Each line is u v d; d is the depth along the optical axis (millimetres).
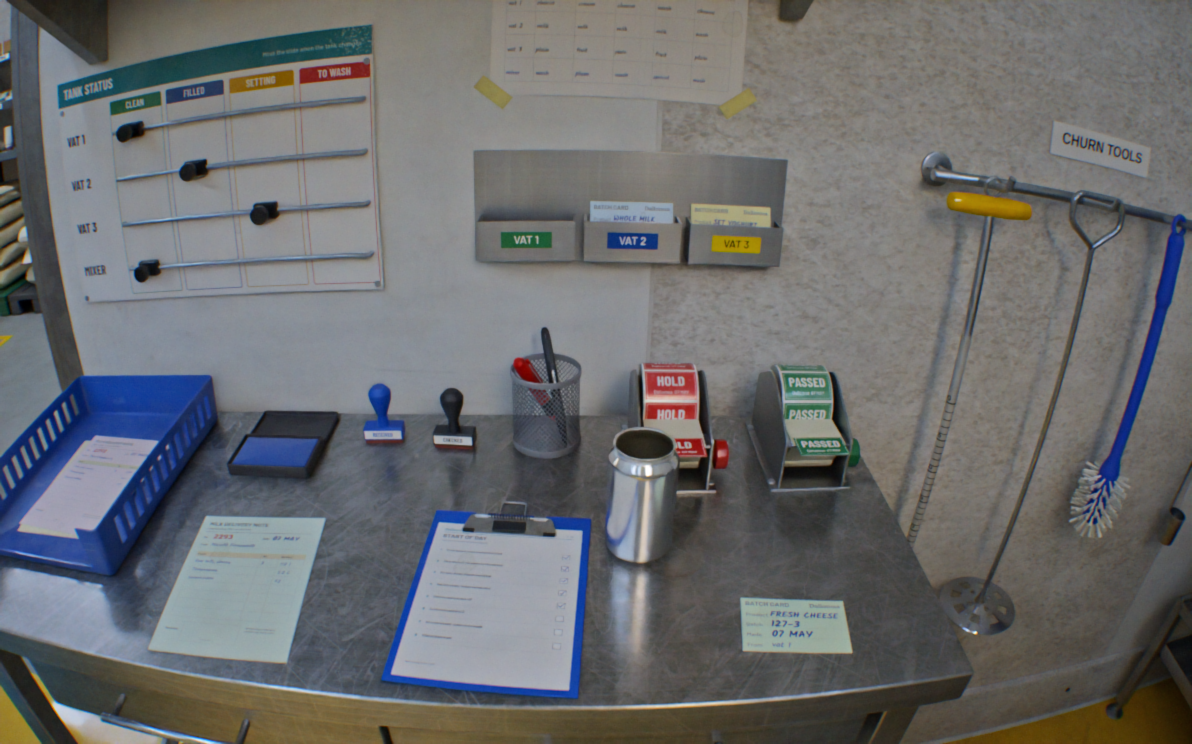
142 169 822
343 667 578
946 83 819
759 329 978
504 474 847
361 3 758
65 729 707
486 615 643
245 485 801
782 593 680
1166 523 1142
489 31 786
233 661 567
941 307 969
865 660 598
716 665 601
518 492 818
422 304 946
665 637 631
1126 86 801
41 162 799
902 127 849
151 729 580
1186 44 754
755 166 872
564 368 905
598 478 846
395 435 891
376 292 935
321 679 563
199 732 636
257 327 949
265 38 760
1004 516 1159
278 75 785
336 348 969
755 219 896
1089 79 802
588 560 721
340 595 657
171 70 764
